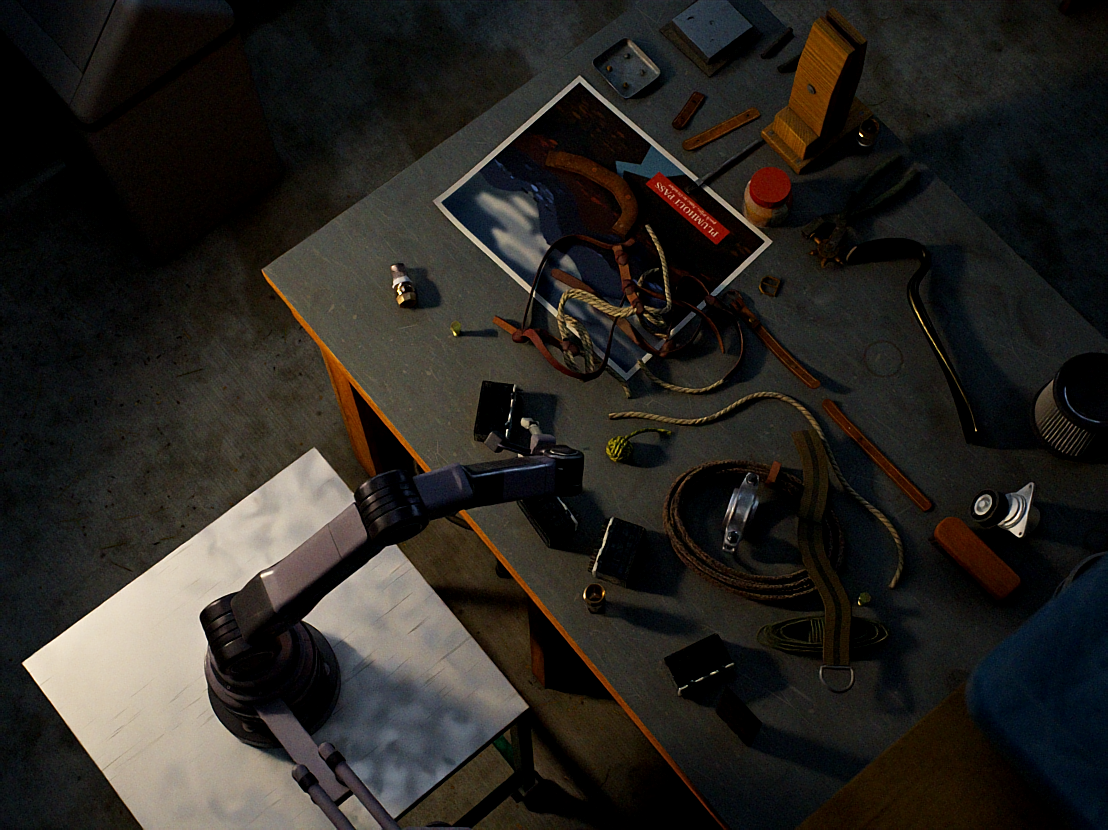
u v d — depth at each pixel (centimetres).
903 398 286.9
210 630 248.1
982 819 146.2
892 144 303.9
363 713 281.2
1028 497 273.9
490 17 424.7
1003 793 147.0
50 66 341.2
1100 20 423.6
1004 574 271.8
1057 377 271.2
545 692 365.5
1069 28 422.8
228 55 356.6
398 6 425.8
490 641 369.4
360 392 305.4
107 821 356.6
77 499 381.0
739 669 270.8
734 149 303.6
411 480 230.5
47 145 412.1
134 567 375.5
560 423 285.5
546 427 285.2
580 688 365.8
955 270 295.2
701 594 275.1
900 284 294.3
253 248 402.6
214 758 278.8
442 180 301.6
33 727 363.4
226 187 394.0
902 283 294.4
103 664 284.3
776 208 295.0
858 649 272.0
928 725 148.9
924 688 269.8
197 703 281.9
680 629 273.1
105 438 386.0
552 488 243.8
